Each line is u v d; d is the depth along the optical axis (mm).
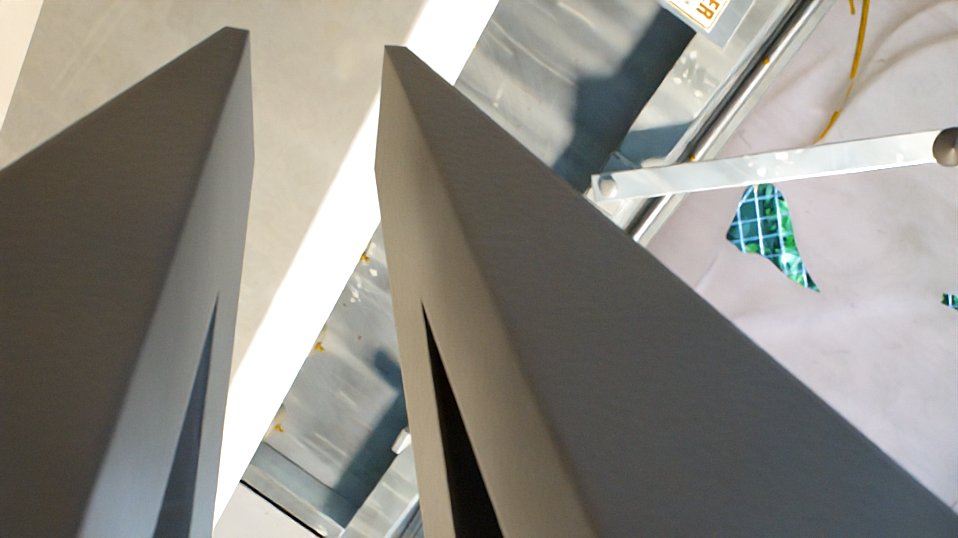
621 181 933
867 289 2384
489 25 988
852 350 2426
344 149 197
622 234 55
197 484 58
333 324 1169
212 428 63
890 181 2255
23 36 200
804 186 2312
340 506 1253
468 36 208
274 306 214
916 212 2269
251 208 206
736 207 2396
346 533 1224
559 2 963
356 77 191
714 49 898
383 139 70
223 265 62
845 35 2167
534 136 1023
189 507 57
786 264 4144
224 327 64
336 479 1261
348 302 1153
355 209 214
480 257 51
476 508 62
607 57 974
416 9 184
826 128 2245
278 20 190
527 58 992
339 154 198
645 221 1762
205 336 57
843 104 2210
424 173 60
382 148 71
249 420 243
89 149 51
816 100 2224
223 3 191
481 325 51
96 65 201
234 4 191
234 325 69
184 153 52
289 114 197
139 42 198
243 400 230
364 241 234
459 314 55
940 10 2126
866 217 2299
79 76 203
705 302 52
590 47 974
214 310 60
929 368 2413
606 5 955
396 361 1170
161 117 54
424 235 61
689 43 951
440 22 190
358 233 226
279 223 206
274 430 1217
